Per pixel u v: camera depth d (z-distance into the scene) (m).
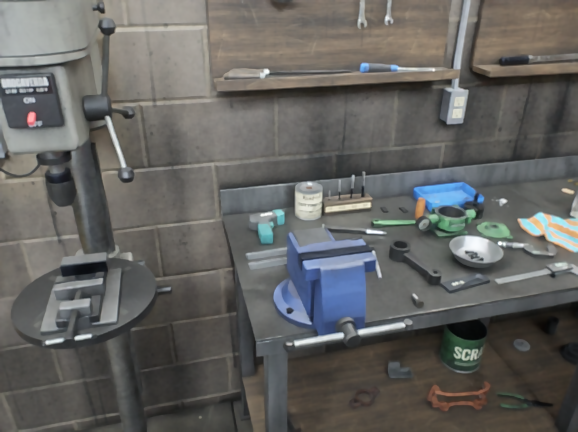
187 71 1.393
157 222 1.587
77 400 1.845
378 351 1.998
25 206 1.458
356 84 1.408
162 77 1.384
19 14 0.758
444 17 1.483
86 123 0.991
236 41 1.368
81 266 1.110
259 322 1.131
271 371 1.175
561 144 1.844
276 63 1.423
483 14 1.508
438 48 1.524
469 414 1.723
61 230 1.520
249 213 1.616
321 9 1.384
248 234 1.493
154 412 1.969
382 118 1.611
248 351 1.820
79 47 0.841
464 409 1.742
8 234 1.485
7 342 1.658
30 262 1.544
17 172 1.407
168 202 1.564
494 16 1.520
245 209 1.614
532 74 1.533
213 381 1.970
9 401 1.772
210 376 1.953
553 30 1.592
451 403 1.740
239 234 1.492
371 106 1.582
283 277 1.291
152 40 1.333
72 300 1.043
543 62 1.630
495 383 1.850
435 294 1.229
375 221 1.546
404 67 1.526
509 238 1.468
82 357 1.760
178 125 1.458
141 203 1.543
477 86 1.642
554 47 1.622
